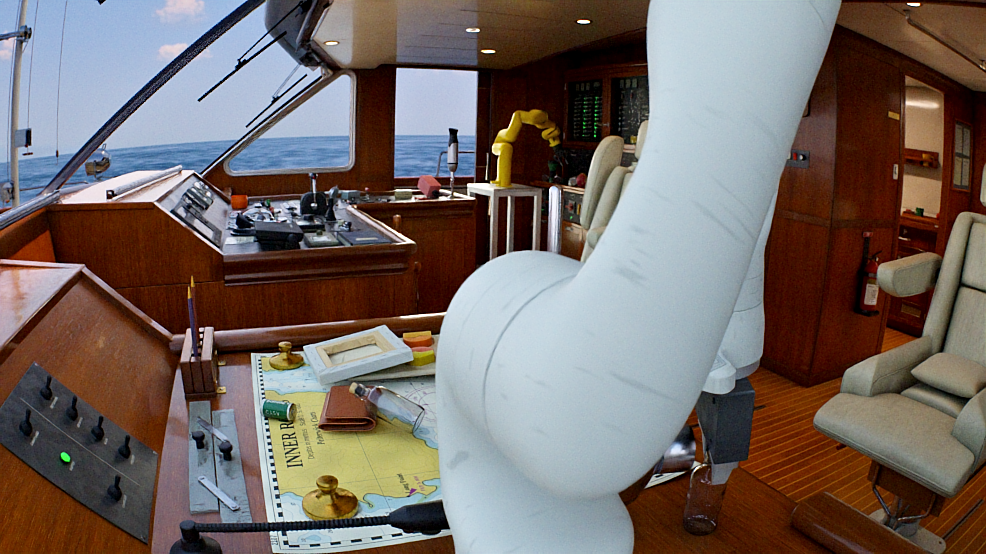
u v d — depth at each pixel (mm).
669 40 238
